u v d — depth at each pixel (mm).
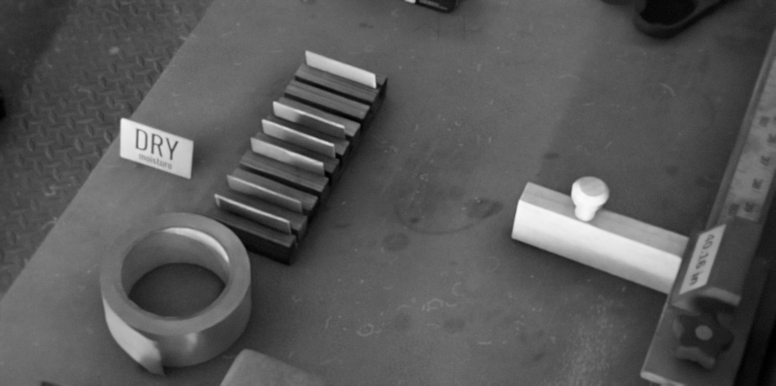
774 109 1160
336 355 1074
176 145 1152
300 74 1209
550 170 1193
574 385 1069
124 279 1076
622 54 1278
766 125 1149
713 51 1286
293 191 1133
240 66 1246
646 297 1121
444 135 1210
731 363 999
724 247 1017
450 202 1167
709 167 1204
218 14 1283
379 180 1178
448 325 1095
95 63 2422
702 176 1198
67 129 2331
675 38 1294
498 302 1111
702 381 989
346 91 1200
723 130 1230
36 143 2311
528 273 1129
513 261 1135
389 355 1077
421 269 1126
